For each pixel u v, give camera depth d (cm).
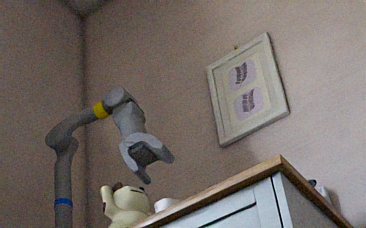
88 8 229.6
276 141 152.3
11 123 168.2
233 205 93.6
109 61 211.1
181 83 183.3
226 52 176.7
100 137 196.8
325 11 159.8
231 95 167.6
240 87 166.7
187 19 194.1
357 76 145.3
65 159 141.7
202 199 95.3
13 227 152.6
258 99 160.9
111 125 195.9
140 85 195.1
